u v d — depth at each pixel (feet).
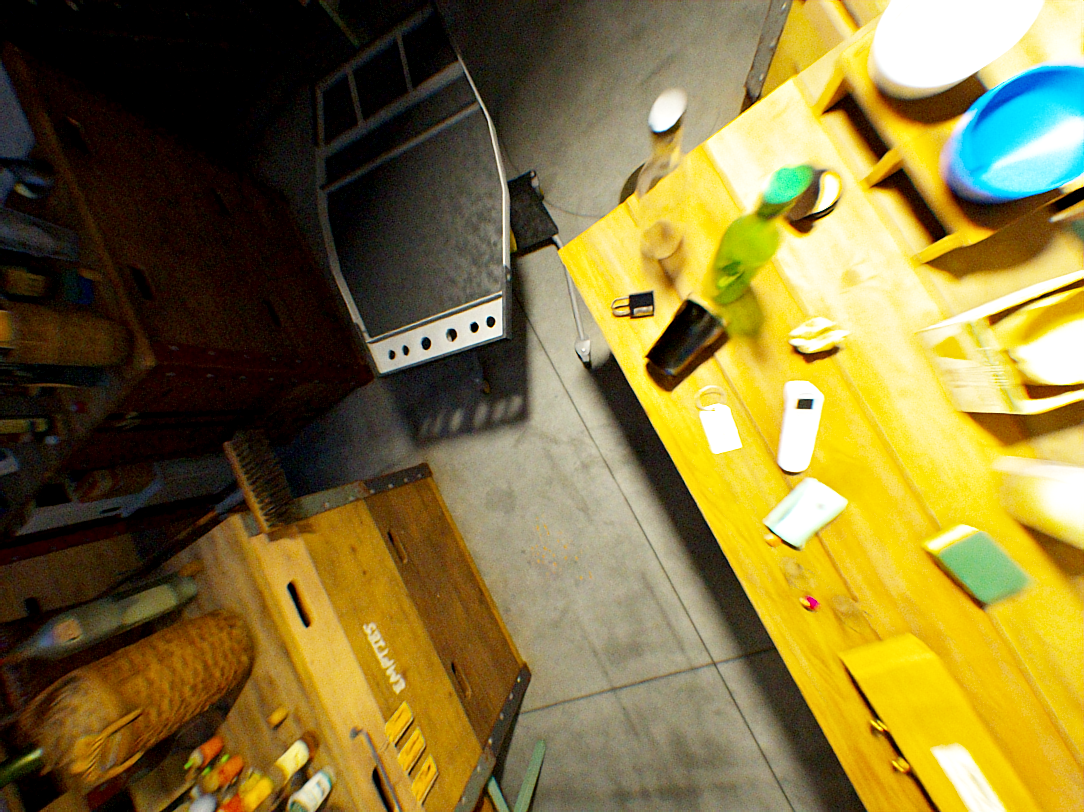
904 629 1.798
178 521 6.752
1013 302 1.348
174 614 3.487
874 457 1.777
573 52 4.532
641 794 5.088
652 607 4.811
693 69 4.131
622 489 4.805
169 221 4.148
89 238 3.406
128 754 2.372
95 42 4.784
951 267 1.627
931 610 1.757
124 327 3.274
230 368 3.937
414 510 5.058
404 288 2.857
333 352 5.454
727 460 1.990
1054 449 1.570
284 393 5.029
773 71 3.257
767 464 1.929
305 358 4.923
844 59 1.479
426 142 2.686
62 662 3.038
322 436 6.452
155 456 4.852
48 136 3.481
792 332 1.802
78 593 5.358
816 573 1.900
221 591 3.219
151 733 2.469
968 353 1.479
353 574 3.812
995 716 1.713
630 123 4.391
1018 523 1.628
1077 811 1.648
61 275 3.615
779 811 4.517
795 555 1.924
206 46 5.294
